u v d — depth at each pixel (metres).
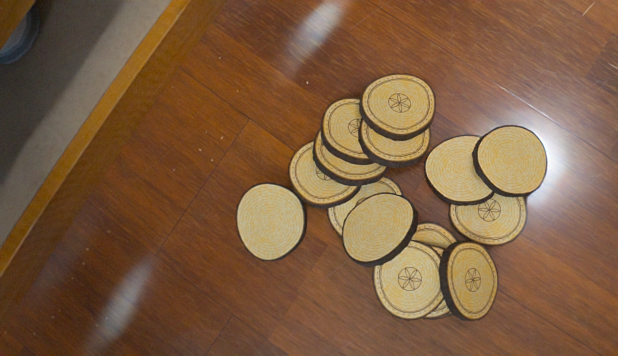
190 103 0.882
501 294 0.835
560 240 0.850
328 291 0.835
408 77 0.879
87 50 0.809
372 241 0.804
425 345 0.822
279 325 0.825
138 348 0.815
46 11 0.819
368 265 0.794
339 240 0.848
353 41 0.901
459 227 0.843
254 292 0.833
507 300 0.834
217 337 0.820
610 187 0.864
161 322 0.823
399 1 0.913
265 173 0.865
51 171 0.778
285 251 0.835
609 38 0.904
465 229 0.842
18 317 0.819
